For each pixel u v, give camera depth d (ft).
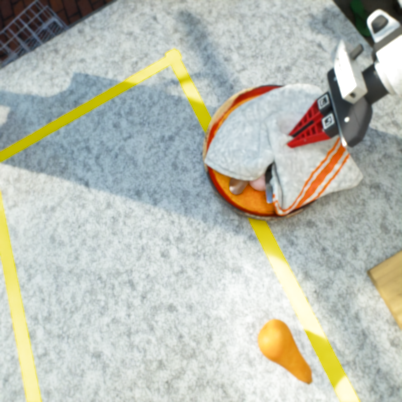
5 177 2.722
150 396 2.003
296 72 2.554
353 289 1.995
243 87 2.595
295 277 2.076
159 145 2.560
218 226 2.269
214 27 2.842
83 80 2.911
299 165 1.959
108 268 2.312
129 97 2.761
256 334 2.010
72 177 2.607
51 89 2.944
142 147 2.582
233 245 2.209
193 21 2.906
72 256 2.390
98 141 2.673
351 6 6.101
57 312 2.275
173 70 2.770
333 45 2.573
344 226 2.122
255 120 2.112
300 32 2.667
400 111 2.304
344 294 1.995
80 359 2.147
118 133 2.664
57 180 2.622
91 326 2.203
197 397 1.957
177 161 2.487
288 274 2.088
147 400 1.999
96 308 2.236
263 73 2.604
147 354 2.084
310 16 2.701
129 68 2.862
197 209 2.336
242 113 2.150
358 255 2.052
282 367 1.929
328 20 2.657
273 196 1.939
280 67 2.594
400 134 2.251
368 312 1.942
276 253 2.143
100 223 2.435
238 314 2.065
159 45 2.886
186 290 2.169
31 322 2.285
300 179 1.957
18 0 7.915
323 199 2.202
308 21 2.688
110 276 2.291
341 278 2.027
